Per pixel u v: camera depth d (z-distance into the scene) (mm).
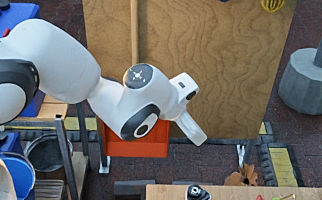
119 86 945
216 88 1953
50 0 3920
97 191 2261
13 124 1594
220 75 1898
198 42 1770
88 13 1668
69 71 659
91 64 705
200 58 1830
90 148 2500
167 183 2322
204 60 1837
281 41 1769
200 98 1998
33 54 609
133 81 859
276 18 1690
